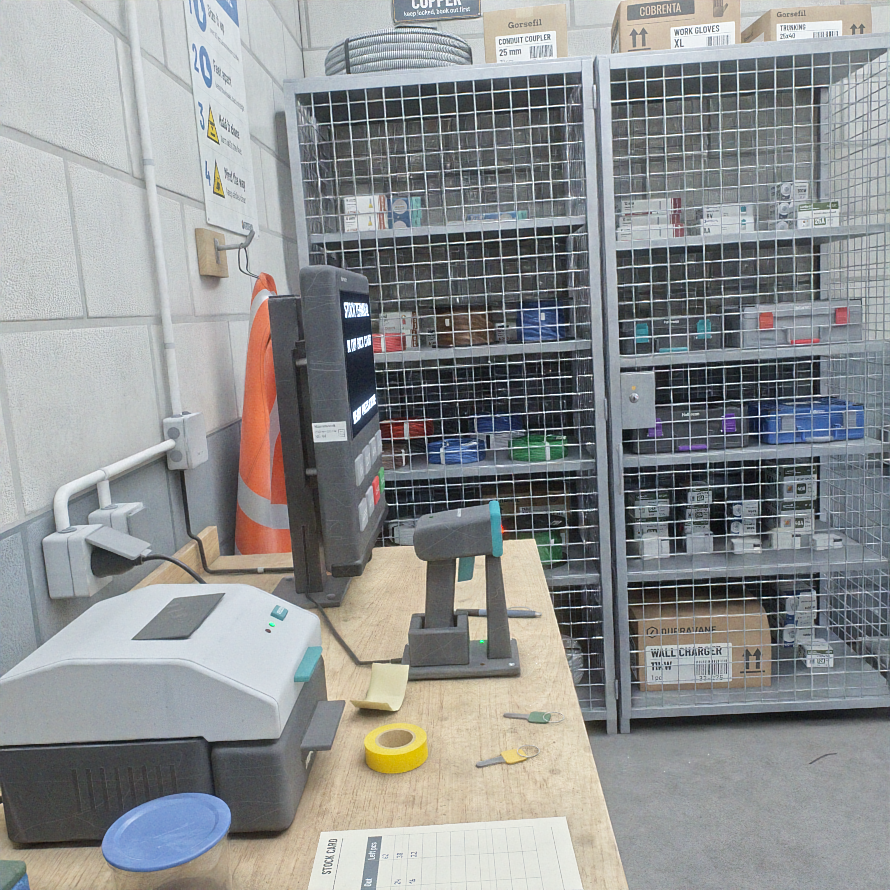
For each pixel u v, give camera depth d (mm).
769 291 2943
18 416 968
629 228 2549
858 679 2659
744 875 1932
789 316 2488
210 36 1795
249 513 1653
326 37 2859
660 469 3052
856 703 2536
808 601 2903
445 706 930
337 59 2427
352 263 2972
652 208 2730
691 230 2662
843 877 1904
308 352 1105
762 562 2590
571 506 3085
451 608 1009
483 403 3037
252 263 2043
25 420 982
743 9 2803
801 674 2537
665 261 2938
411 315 2829
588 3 2816
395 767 800
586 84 2286
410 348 2744
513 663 994
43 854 712
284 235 2424
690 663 2649
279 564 1516
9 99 988
